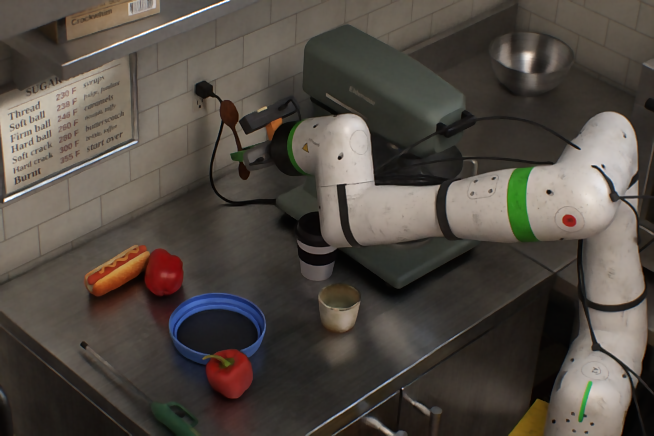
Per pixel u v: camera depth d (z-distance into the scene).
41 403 2.790
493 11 3.635
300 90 3.242
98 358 2.641
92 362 2.658
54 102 2.720
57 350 2.679
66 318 2.754
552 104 3.482
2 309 2.765
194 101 3.003
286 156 2.637
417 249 2.920
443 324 2.797
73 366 2.646
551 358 3.636
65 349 2.683
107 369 2.645
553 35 3.644
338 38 2.886
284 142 2.637
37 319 2.747
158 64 2.880
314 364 2.685
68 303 2.790
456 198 2.443
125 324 2.749
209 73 3.000
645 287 2.662
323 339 2.743
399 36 3.419
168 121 2.975
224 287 2.854
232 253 2.944
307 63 2.891
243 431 2.534
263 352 2.705
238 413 2.570
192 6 2.511
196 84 2.980
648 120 2.750
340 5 3.209
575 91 3.537
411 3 3.395
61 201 2.856
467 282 2.907
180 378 2.636
